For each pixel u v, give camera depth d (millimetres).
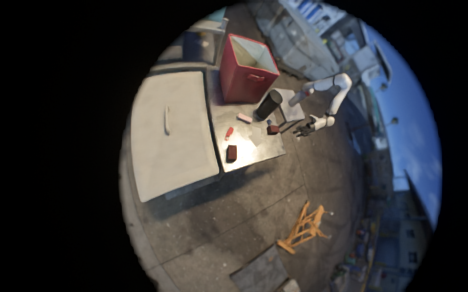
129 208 491
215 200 1180
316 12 2768
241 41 379
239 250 1266
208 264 980
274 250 1515
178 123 413
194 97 466
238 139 605
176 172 404
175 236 811
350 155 4860
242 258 1269
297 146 2233
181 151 425
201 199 1075
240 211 1364
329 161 3121
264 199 1616
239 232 1311
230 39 311
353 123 7006
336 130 3958
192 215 982
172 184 383
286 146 2030
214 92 517
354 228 4485
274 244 1568
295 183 2071
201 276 885
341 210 3419
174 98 387
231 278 1108
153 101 304
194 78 454
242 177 1439
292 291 1416
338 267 2791
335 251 2990
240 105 627
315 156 2633
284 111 1062
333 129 3745
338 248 3149
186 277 765
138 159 267
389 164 6250
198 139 486
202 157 497
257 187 1567
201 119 495
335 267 2987
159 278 543
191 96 453
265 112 650
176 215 863
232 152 528
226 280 1064
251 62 561
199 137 490
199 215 1034
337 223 3146
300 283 1883
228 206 1273
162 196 785
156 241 650
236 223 1306
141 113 263
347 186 4026
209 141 522
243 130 630
